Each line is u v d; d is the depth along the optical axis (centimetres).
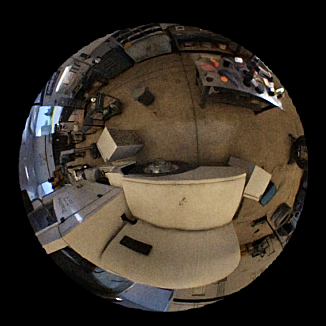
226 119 129.1
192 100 139.2
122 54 72.0
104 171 140.8
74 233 26.9
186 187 64.7
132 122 190.2
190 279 24.4
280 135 69.7
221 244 50.1
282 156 79.1
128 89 166.6
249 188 75.7
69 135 186.4
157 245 59.0
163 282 24.4
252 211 147.9
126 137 152.8
